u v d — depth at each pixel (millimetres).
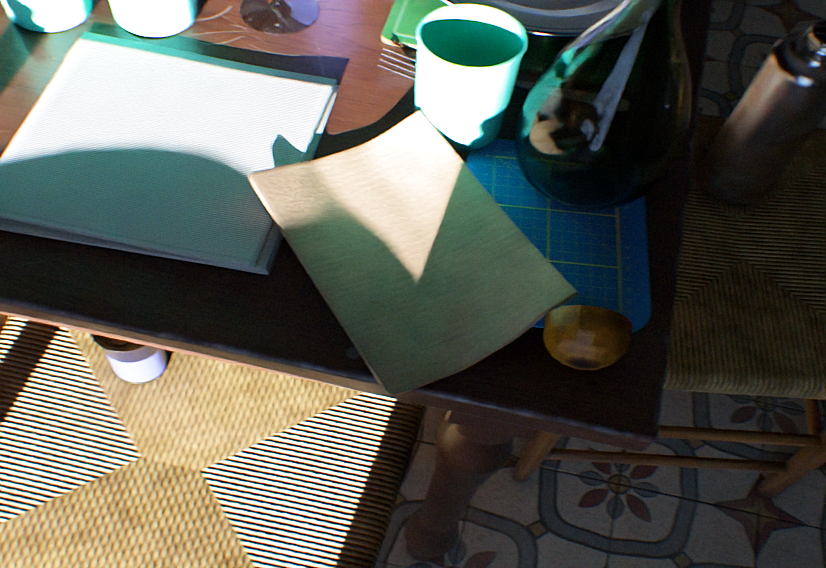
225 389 952
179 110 727
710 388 1013
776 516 1380
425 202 697
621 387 635
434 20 683
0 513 867
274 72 755
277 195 676
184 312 639
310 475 911
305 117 727
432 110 697
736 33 1932
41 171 685
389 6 815
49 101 721
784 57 946
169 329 631
